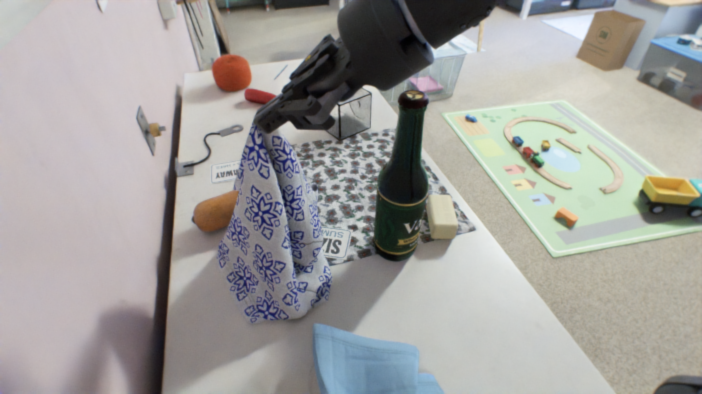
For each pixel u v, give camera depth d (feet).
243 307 1.448
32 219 0.861
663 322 4.259
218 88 2.873
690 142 6.953
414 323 1.400
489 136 7.120
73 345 0.919
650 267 4.833
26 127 0.909
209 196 1.942
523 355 1.307
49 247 0.903
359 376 1.194
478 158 6.597
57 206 0.973
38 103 0.983
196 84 2.928
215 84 2.926
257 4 13.953
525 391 1.218
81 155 1.162
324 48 1.032
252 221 1.322
